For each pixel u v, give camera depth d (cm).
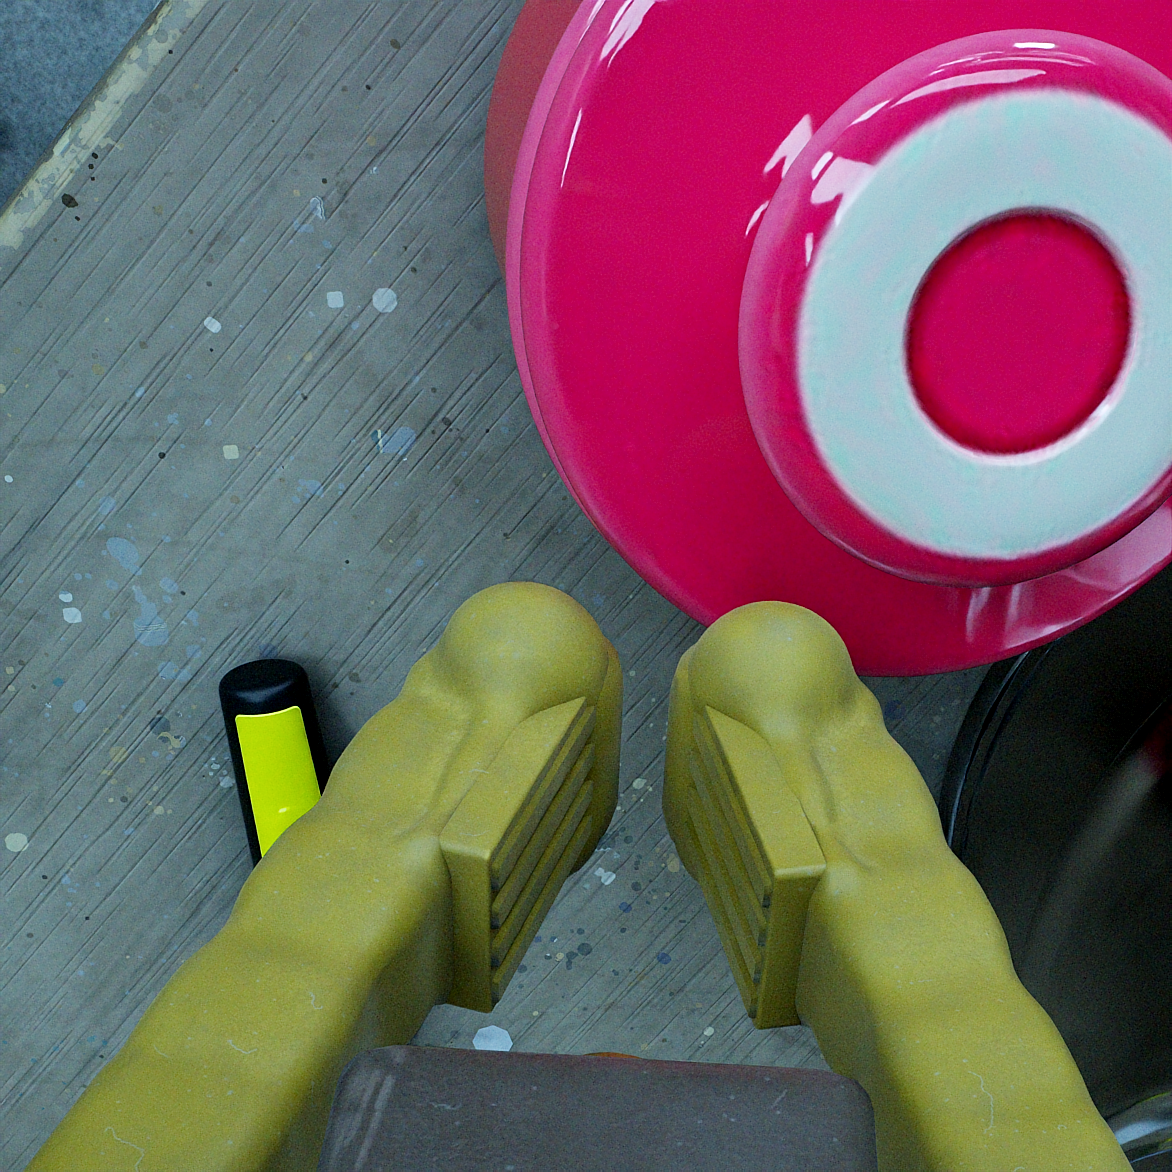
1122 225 19.5
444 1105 10.5
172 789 31.7
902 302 19.3
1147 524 23.8
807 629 19.7
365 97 27.4
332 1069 15.9
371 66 27.2
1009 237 19.4
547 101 20.4
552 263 20.5
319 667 31.4
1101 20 20.5
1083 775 30.8
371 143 27.7
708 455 21.7
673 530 22.2
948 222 19.0
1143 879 27.9
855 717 20.1
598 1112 10.5
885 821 18.8
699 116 19.9
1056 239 19.5
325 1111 15.9
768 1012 18.9
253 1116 14.9
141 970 33.2
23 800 31.1
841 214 18.8
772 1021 19.0
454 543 30.9
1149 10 20.6
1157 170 19.3
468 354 29.5
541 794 18.6
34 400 28.2
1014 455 20.5
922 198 18.8
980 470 20.4
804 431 19.8
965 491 20.5
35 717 30.5
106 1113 14.7
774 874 17.7
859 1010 17.3
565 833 19.8
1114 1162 15.4
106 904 32.4
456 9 27.1
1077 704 31.7
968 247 19.3
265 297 28.3
